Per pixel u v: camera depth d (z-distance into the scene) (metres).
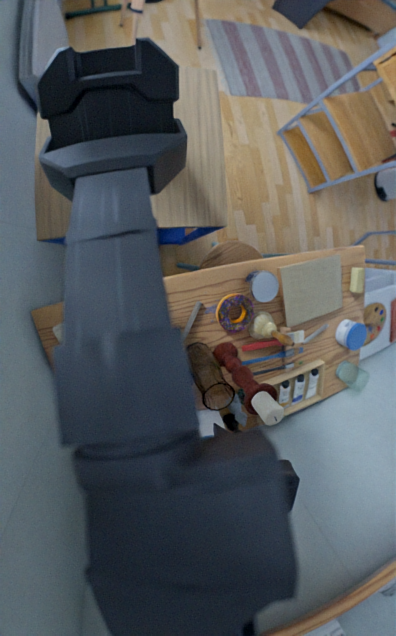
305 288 0.596
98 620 0.198
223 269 0.555
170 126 0.125
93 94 0.097
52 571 0.227
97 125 0.113
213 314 0.581
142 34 0.794
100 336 0.072
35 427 0.403
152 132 0.125
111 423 0.058
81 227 0.088
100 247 0.085
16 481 0.279
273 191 1.244
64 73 0.079
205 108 0.420
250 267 0.568
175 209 0.478
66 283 0.078
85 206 0.093
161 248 1.216
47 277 0.646
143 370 0.066
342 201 1.347
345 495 0.401
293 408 0.710
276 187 1.240
